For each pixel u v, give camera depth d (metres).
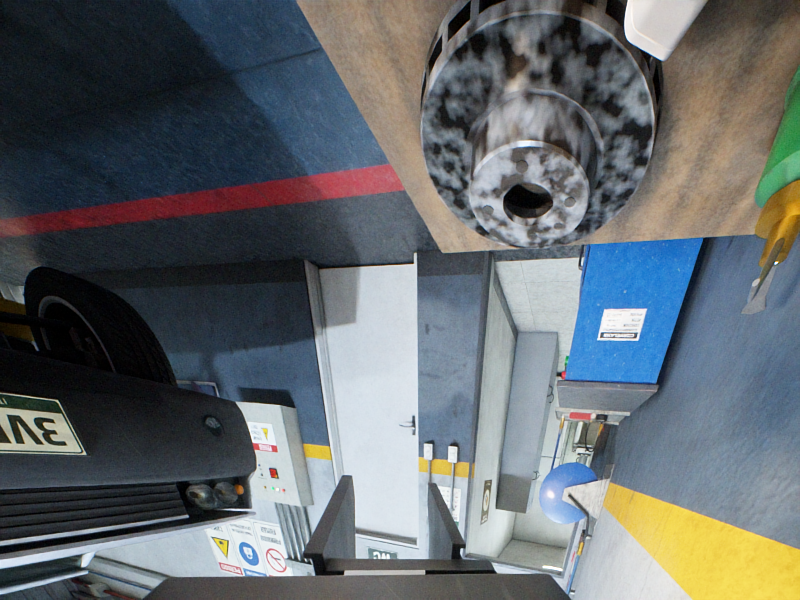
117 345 1.097
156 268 2.366
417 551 2.839
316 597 0.060
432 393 2.166
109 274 2.512
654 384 0.848
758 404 0.385
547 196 0.361
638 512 0.830
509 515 4.884
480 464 2.589
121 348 1.102
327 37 0.240
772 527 0.311
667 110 0.263
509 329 2.535
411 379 2.261
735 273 0.548
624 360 0.849
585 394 0.971
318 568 0.073
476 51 0.224
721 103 0.254
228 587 0.058
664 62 0.233
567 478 1.532
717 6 0.203
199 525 1.148
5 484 0.698
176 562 4.175
